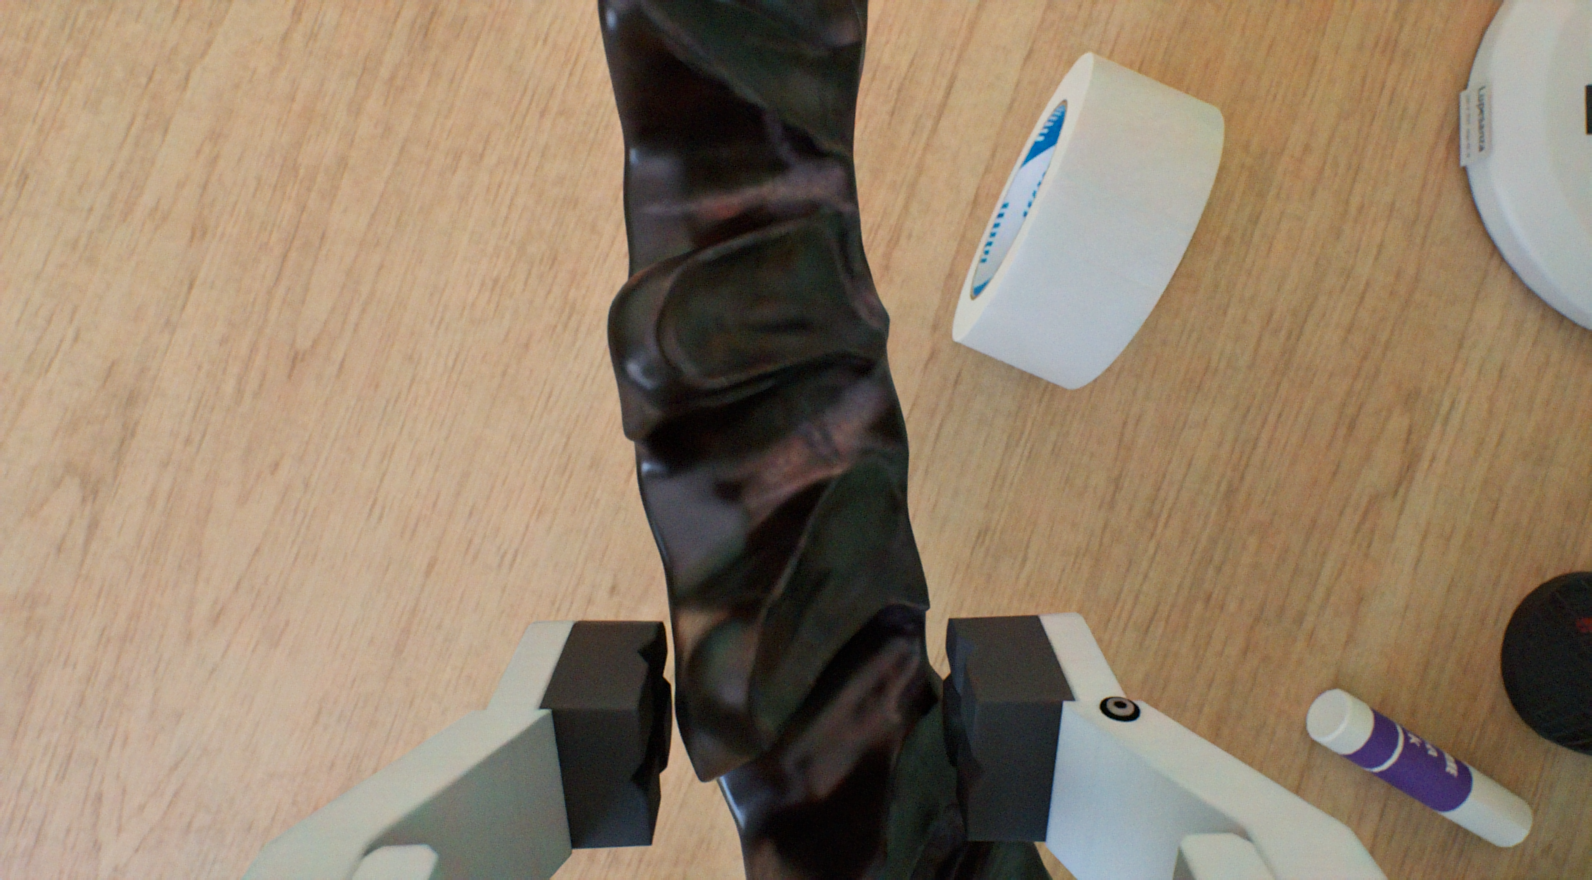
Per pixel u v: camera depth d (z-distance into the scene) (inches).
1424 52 15.85
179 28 15.02
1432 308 15.78
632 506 15.18
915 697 4.04
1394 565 15.67
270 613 14.92
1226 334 15.63
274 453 14.96
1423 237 15.79
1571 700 14.38
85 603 14.80
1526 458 15.80
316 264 15.04
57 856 14.72
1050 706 3.28
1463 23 15.89
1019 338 12.33
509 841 3.17
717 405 3.24
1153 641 15.48
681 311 3.07
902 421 4.11
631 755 3.36
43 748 14.74
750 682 2.84
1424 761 14.64
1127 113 11.20
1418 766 14.64
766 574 3.34
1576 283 15.06
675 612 3.77
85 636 14.80
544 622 3.79
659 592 15.17
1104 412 15.52
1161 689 15.47
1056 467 15.47
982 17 15.55
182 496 14.89
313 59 15.10
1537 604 15.41
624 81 3.36
